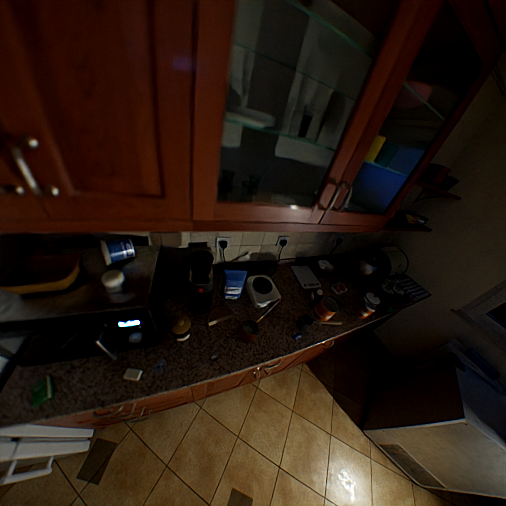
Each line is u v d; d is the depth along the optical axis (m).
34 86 0.206
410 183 0.636
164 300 0.796
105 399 0.459
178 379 0.552
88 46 0.199
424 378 0.951
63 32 0.181
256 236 0.983
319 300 0.948
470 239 1.076
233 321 0.785
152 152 0.319
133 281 0.552
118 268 0.580
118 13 0.188
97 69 0.217
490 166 0.956
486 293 1.036
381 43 0.304
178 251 0.873
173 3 0.198
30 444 0.469
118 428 0.884
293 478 0.856
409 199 1.274
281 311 0.888
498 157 0.915
